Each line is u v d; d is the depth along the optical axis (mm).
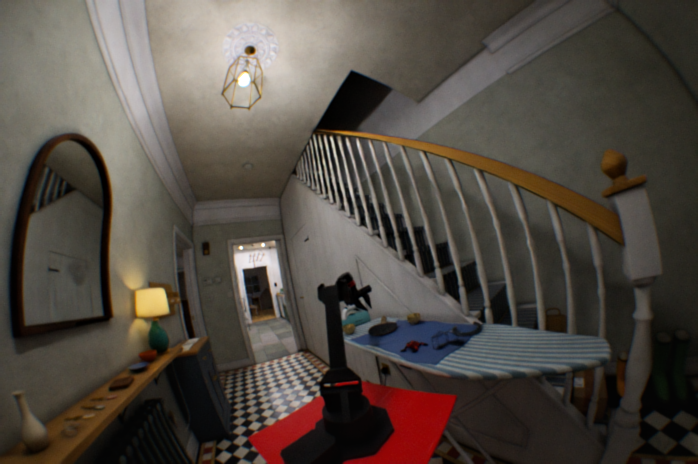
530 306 1036
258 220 3164
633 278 207
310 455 251
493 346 462
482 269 689
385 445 297
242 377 2094
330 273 1877
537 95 785
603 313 294
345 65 1159
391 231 1565
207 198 2587
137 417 369
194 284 2339
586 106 533
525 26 592
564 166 783
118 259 649
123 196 704
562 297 873
